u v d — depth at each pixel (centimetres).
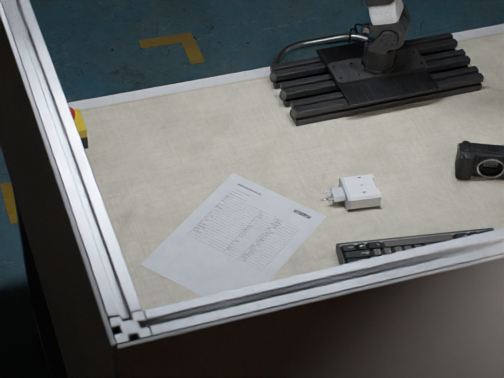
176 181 238.8
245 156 244.9
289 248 226.8
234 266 223.1
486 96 261.5
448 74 260.2
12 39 175.2
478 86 261.7
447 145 249.6
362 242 225.9
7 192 340.2
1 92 210.7
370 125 253.2
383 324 149.3
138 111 253.7
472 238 149.9
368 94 253.5
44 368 297.0
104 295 141.0
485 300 152.9
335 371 153.1
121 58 385.8
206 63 385.7
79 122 242.5
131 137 247.7
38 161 172.5
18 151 203.1
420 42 268.3
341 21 404.6
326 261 224.9
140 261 223.2
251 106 256.2
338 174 242.1
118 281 142.8
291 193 237.6
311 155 245.8
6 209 335.5
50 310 209.9
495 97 261.4
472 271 147.6
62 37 392.5
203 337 139.2
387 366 156.2
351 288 143.2
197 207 233.8
